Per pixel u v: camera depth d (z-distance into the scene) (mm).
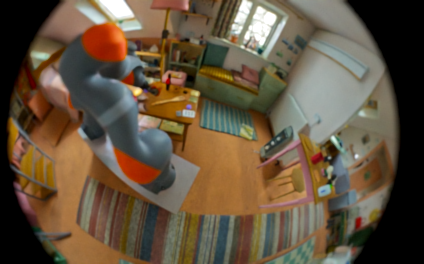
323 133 827
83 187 646
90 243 329
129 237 583
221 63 1647
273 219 976
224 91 1724
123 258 408
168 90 985
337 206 900
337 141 1300
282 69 1434
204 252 673
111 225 580
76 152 792
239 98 1742
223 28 1114
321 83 840
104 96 193
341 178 944
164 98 910
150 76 1791
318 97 919
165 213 834
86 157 830
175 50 1388
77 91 143
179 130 1161
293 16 648
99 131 670
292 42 1051
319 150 752
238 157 1384
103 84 190
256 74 1637
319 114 909
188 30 1283
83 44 86
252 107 2084
